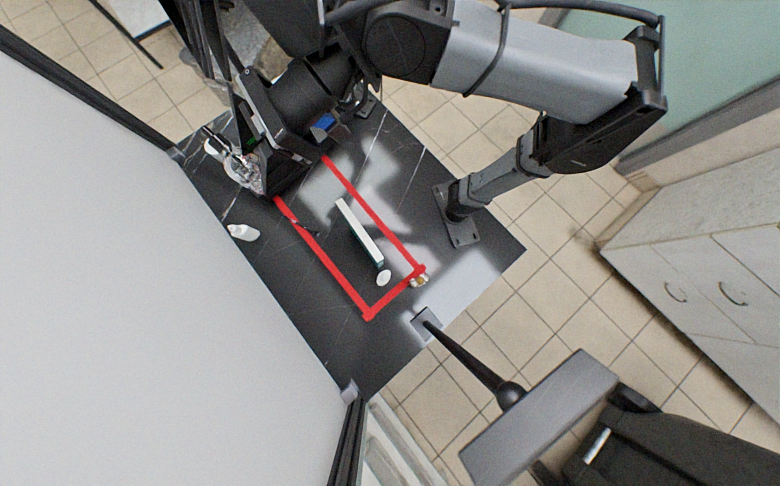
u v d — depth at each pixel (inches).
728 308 38.06
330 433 16.24
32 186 10.54
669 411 48.31
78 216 11.45
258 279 23.80
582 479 38.69
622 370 49.96
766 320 35.04
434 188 26.08
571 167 11.63
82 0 72.39
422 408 48.41
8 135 11.31
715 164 45.69
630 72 7.92
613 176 59.67
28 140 12.07
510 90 8.73
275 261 24.73
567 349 50.86
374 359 22.68
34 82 15.69
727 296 35.92
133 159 19.54
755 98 37.26
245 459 10.07
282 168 11.79
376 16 7.25
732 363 43.50
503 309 52.65
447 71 8.25
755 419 48.00
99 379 7.83
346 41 7.84
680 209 43.34
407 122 63.07
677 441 33.66
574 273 54.39
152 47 68.49
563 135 10.88
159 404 8.79
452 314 23.58
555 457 46.56
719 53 39.61
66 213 11.02
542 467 42.25
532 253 55.39
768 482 25.89
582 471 39.56
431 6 7.69
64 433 6.42
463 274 24.44
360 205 26.07
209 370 11.62
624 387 42.69
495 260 24.75
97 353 8.28
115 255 11.67
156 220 16.42
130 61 67.40
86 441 6.65
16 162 10.69
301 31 7.79
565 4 7.97
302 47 8.24
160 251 14.59
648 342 51.17
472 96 64.86
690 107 45.99
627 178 59.30
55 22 70.52
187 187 24.86
